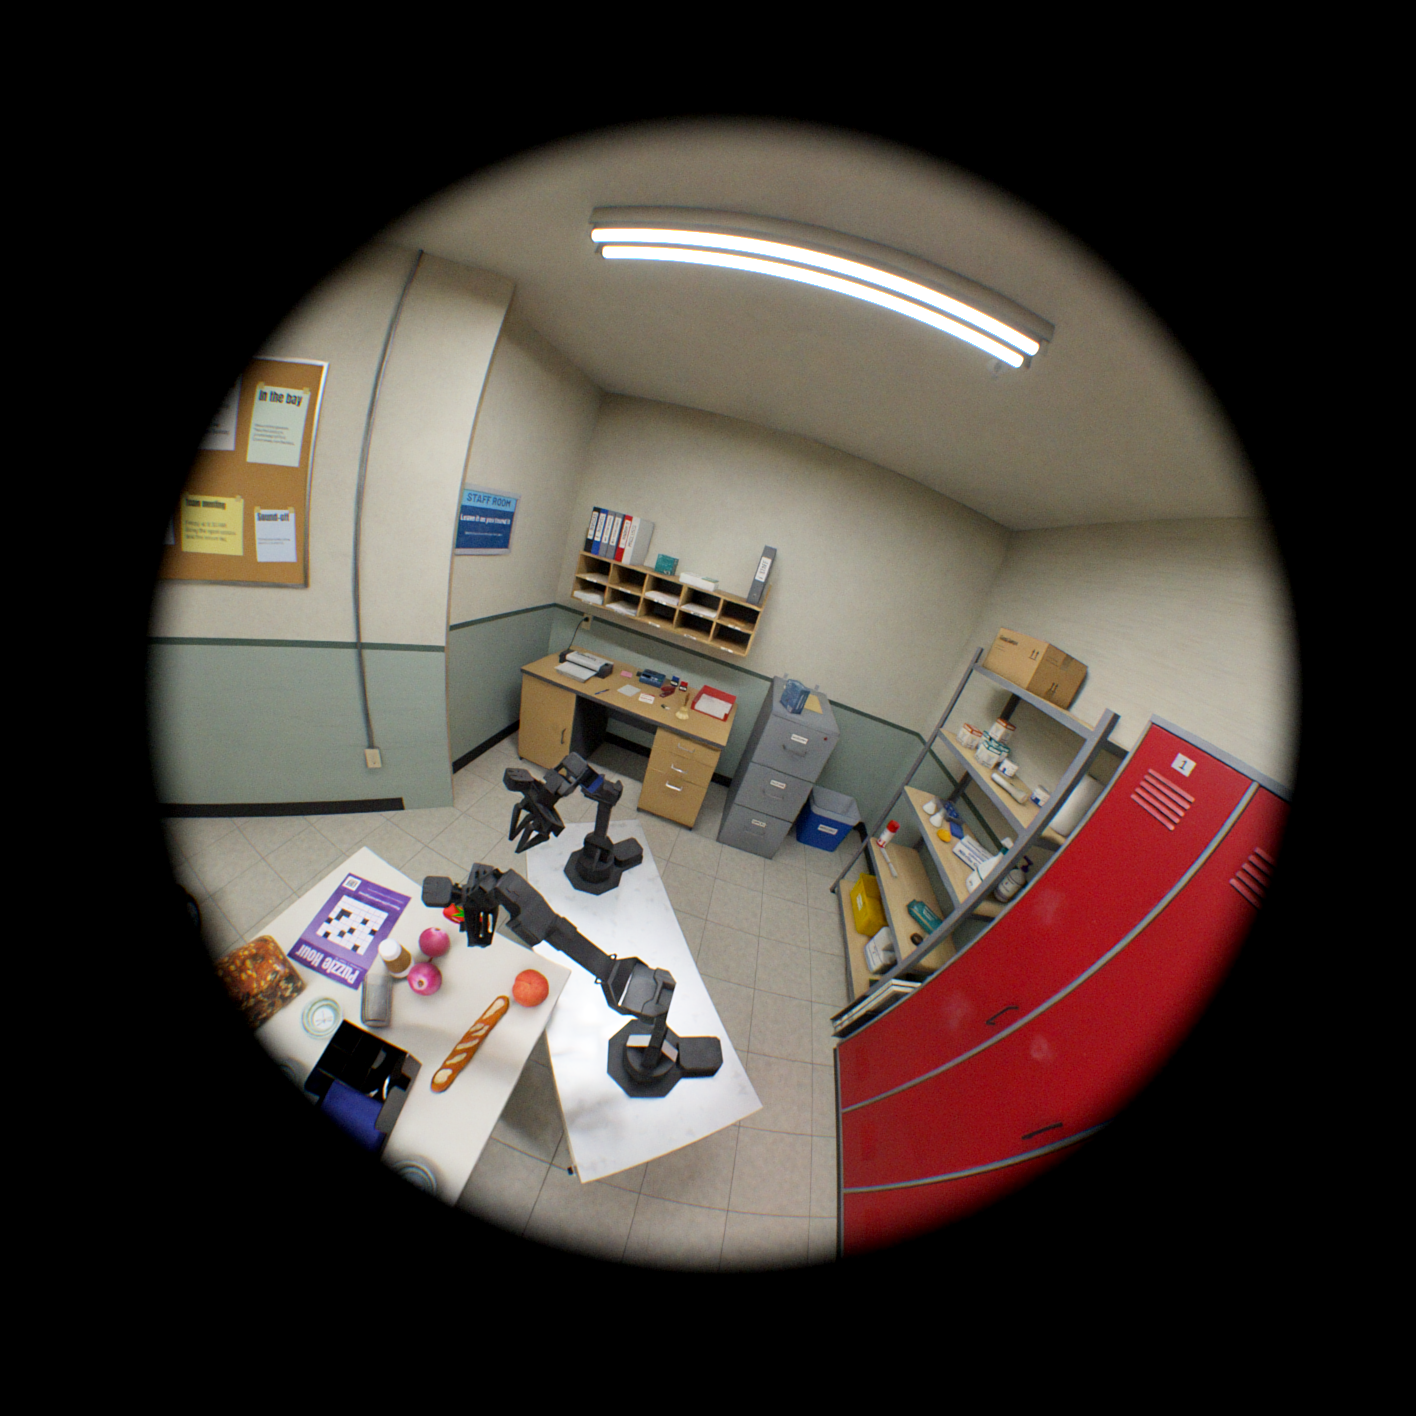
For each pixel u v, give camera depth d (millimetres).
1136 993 354
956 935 1357
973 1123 482
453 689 1785
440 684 1464
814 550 2178
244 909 720
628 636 2568
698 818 2438
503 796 1996
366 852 730
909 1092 717
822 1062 1143
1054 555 1486
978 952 810
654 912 1095
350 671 1179
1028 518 1600
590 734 2519
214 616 709
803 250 516
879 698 2438
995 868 982
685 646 2529
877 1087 839
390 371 777
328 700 1155
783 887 2077
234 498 614
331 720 1192
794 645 2408
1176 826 424
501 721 2372
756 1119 890
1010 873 1114
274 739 1032
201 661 714
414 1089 354
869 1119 769
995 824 1433
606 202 478
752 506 2142
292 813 1179
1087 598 1220
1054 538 1500
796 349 1052
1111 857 552
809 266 580
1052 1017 495
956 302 505
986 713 1786
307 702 1093
